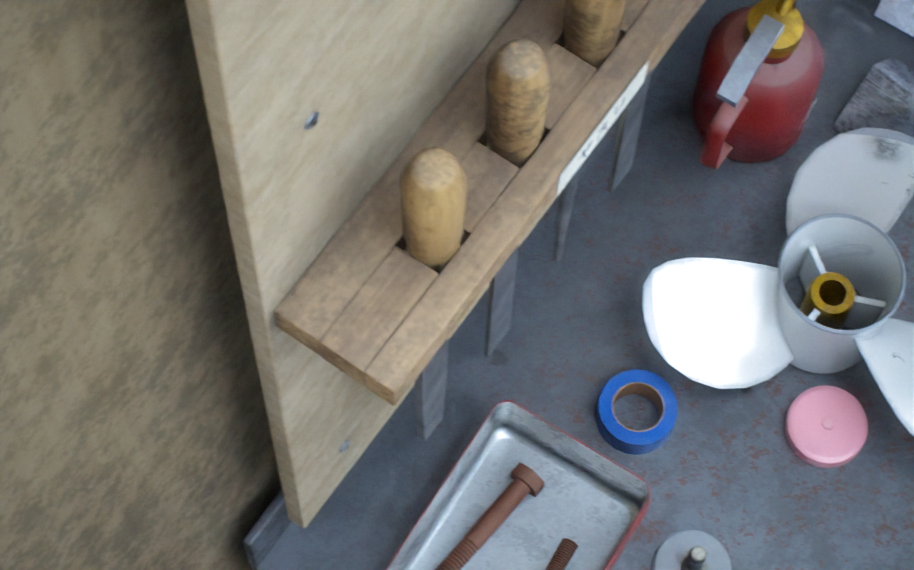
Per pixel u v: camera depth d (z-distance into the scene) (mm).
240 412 1064
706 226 1302
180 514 1074
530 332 1272
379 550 1217
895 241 1299
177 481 1035
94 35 667
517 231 871
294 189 790
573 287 1284
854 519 1227
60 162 700
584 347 1269
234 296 948
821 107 1336
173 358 922
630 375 1241
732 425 1250
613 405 1254
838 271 1280
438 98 888
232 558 1224
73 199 727
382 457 1240
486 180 879
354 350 849
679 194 1310
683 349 1224
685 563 1202
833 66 1348
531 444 1239
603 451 1242
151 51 714
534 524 1221
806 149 1324
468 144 886
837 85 1343
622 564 1215
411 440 1244
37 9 622
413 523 1224
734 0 1367
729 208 1307
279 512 1181
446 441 1244
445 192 805
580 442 1195
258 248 792
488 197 876
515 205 875
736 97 1203
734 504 1230
